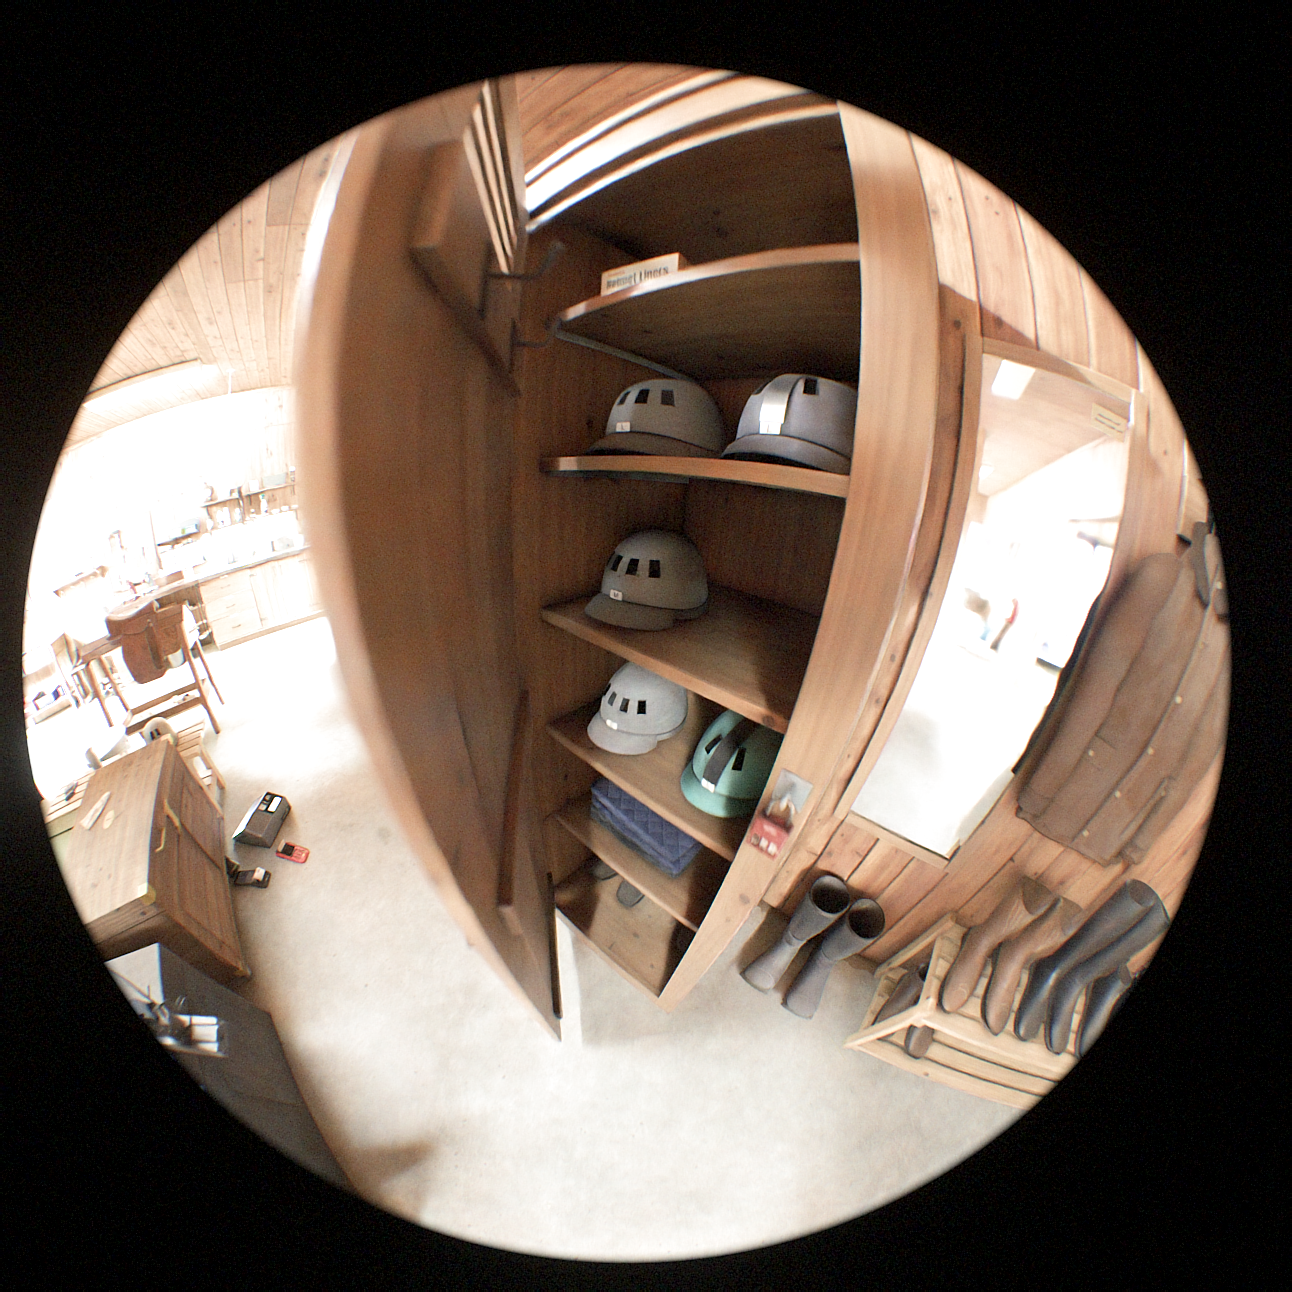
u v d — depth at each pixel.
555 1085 0.642
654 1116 0.564
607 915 1.136
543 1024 0.533
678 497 0.959
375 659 0.150
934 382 0.166
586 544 0.791
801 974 0.934
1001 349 0.326
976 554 0.540
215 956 0.482
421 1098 0.508
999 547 0.499
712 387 0.808
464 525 0.303
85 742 0.992
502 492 0.490
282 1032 0.507
